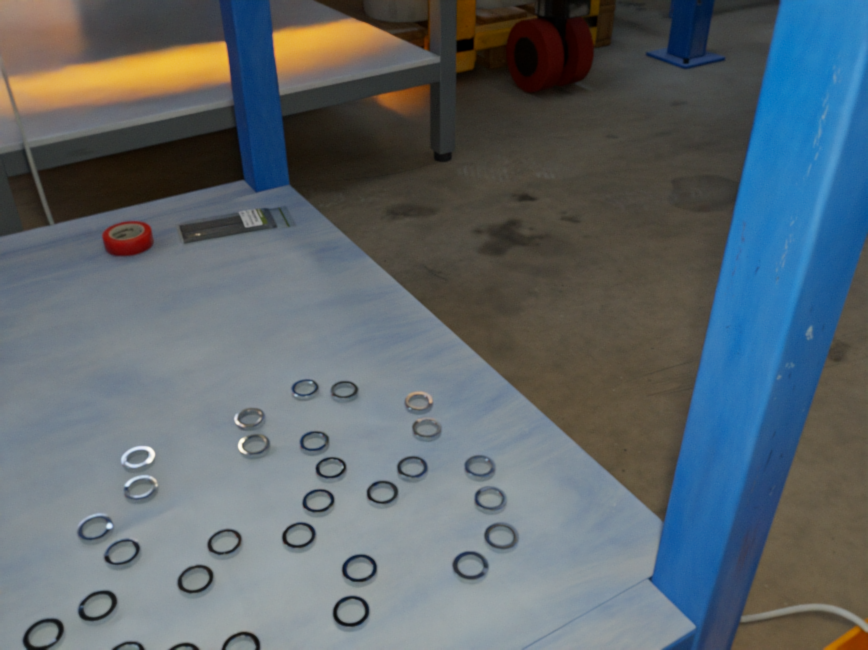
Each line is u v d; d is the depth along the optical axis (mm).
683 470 543
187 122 1466
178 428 753
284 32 1843
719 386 491
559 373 1209
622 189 1713
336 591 606
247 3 1025
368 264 992
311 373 819
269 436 744
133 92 1523
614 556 631
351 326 885
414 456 713
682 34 2372
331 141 1932
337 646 569
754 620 790
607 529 653
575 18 2144
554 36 2093
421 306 917
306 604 597
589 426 1114
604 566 624
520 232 1563
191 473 706
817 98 381
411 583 612
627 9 2900
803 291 426
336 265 991
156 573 620
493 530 648
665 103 2128
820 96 380
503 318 1326
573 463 714
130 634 578
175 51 1730
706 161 1828
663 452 1072
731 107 2102
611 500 678
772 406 471
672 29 2398
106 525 659
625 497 681
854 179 400
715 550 540
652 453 1070
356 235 1556
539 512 668
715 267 1454
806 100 386
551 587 608
